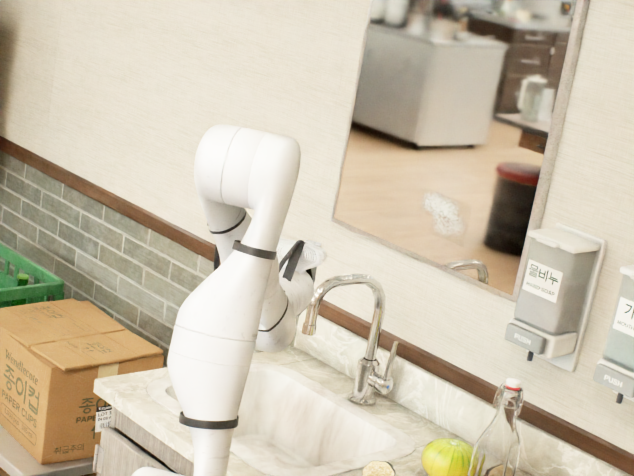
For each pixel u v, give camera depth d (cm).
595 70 212.6
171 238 302.7
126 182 315.7
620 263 212.4
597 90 212.7
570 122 217.4
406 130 242.9
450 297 241.0
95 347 282.4
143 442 237.2
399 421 242.8
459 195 234.6
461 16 230.4
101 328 294.0
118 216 319.6
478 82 228.9
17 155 352.8
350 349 259.5
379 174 249.1
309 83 264.4
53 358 272.8
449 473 215.3
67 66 331.6
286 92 269.8
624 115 209.2
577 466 220.0
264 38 273.5
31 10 343.0
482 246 231.6
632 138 208.5
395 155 245.5
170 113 300.1
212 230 152.0
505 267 228.1
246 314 143.3
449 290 241.1
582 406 220.5
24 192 353.0
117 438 240.2
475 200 231.9
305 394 251.2
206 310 142.4
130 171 314.1
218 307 142.1
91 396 278.4
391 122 245.5
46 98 340.5
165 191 304.1
